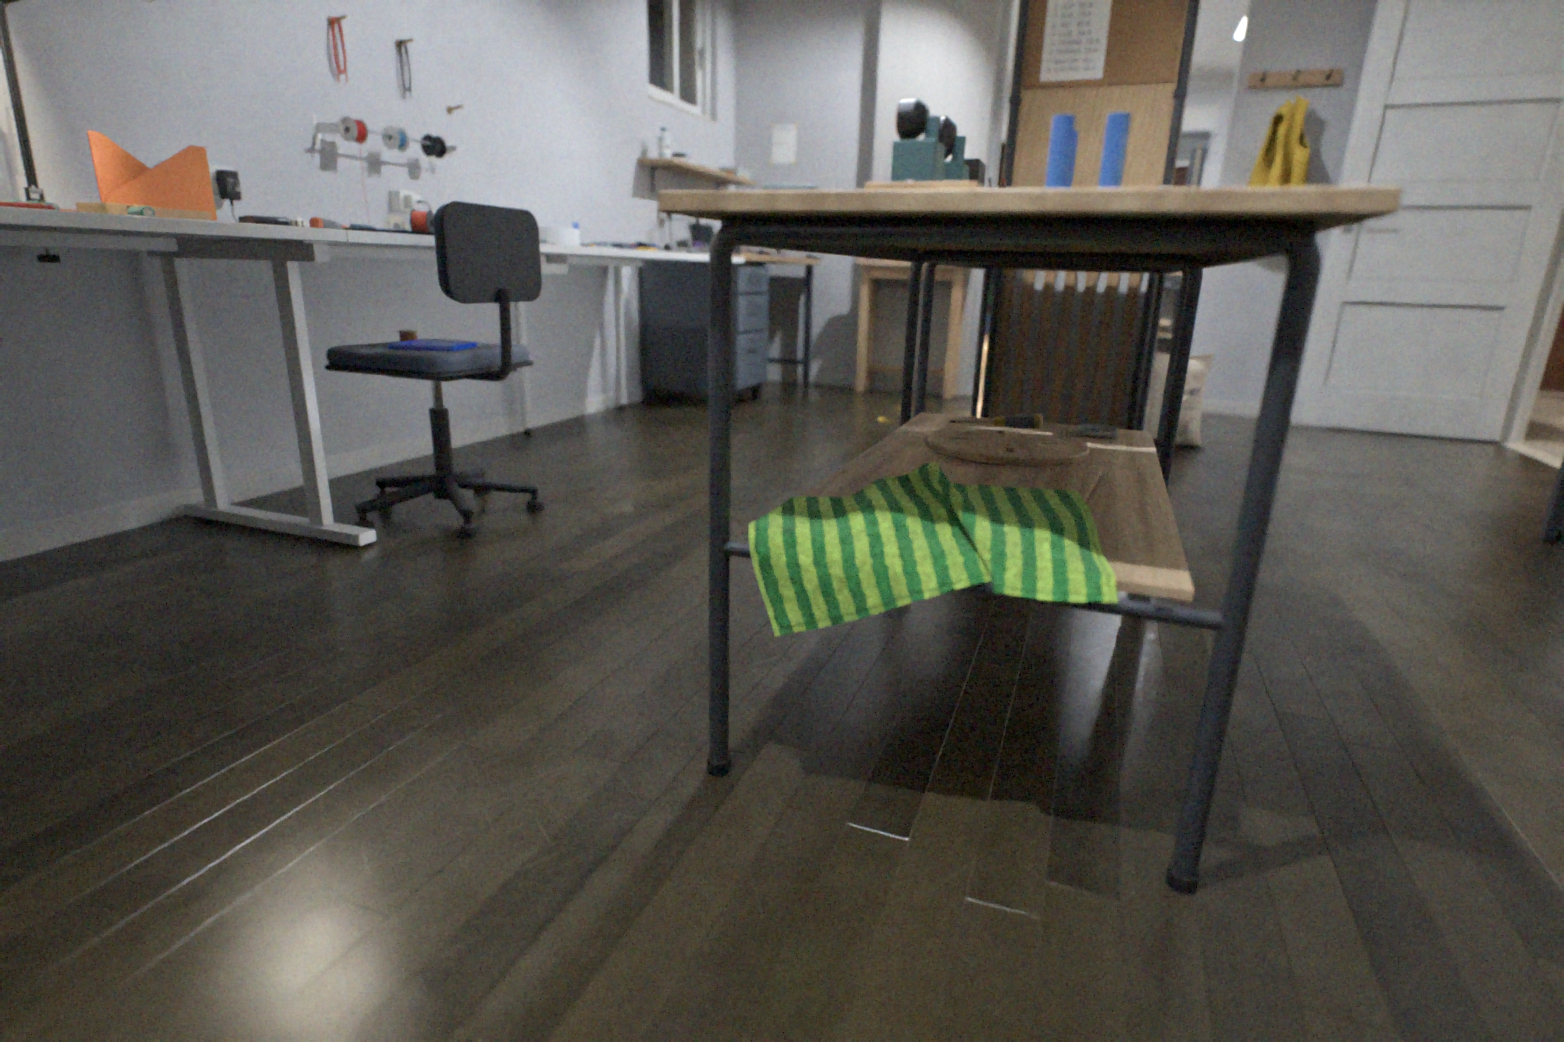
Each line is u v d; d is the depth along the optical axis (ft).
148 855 3.178
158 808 3.446
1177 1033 2.547
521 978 2.676
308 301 8.237
